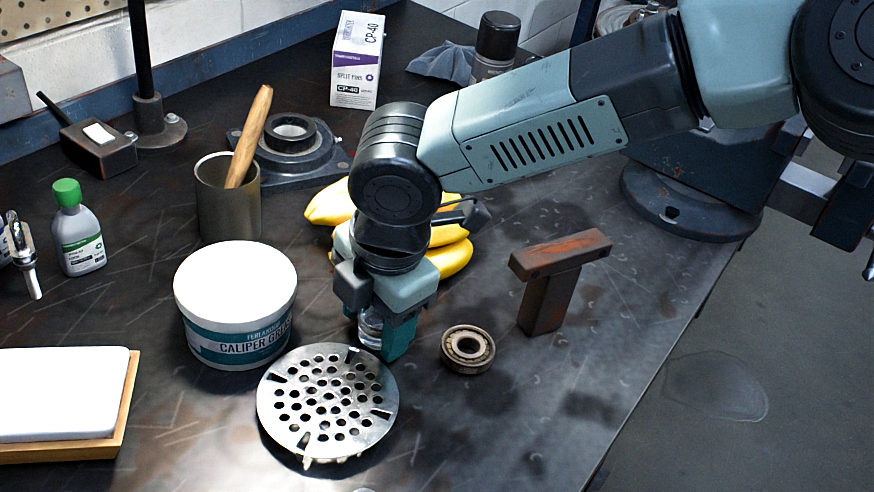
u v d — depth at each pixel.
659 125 0.475
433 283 0.639
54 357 0.627
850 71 0.386
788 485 1.775
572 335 0.794
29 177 0.865
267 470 0.625
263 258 0.708
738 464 1.801
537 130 0.491
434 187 0.536
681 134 0.941
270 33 1.144
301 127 0.954
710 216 0.952
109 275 0.766
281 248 0.833
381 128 0.549
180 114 1.006
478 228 0.675
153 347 0.705
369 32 1.071
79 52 0.918
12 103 0.822
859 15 0.388
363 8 1.308
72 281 0.753
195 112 1.015
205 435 0.641
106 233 0.812
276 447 0.642
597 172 1.041
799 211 0.918
